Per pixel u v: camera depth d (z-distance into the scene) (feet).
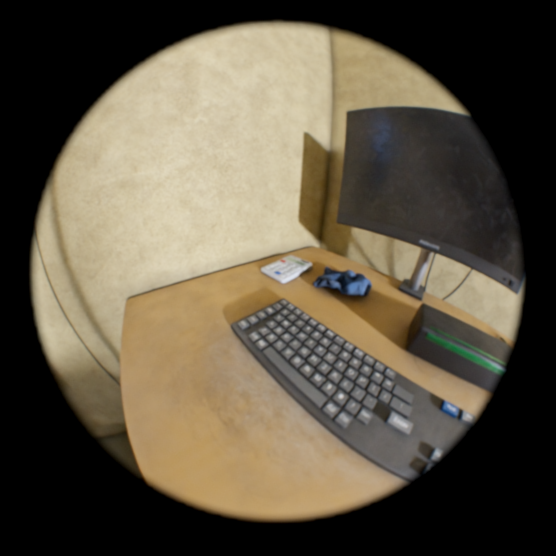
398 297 1.290
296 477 0.305
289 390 0.587
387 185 1.053
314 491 0.248
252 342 0.804
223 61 0.745
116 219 0.890
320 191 2.236
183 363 0.695
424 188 0.841
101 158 0.624
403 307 1.158
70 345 0.748
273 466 0.344
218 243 1.569
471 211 0.611
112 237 0.910
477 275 1.007
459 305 1.219
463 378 0.477
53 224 0.493
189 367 0.682
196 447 0.368
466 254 0.711
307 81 1.304
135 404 0.441
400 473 0.208
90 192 0.668
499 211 0.422
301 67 1.151
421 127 0.665
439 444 0.236
